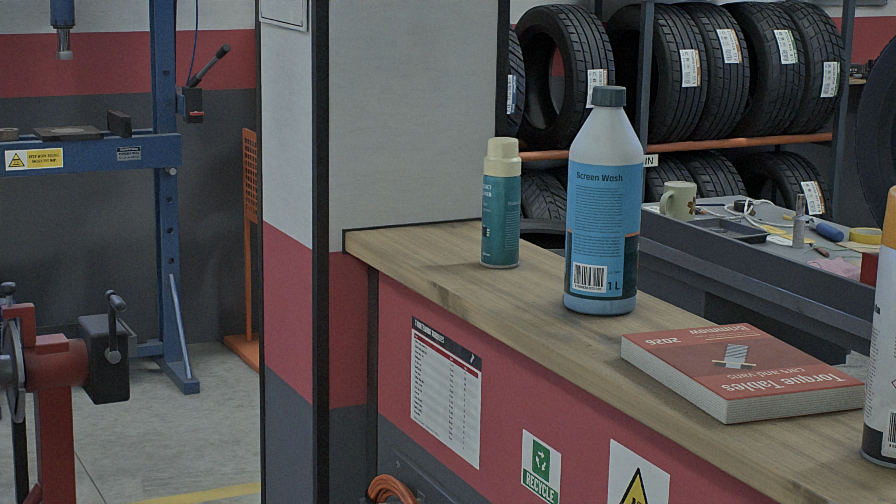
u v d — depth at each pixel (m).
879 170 3.543
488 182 1.843
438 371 1.901
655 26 5.970
